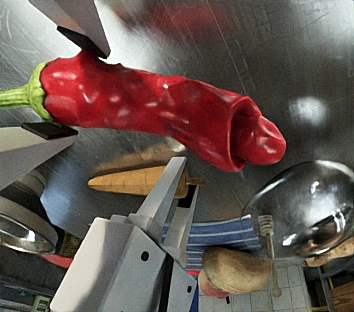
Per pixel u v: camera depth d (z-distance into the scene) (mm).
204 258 371
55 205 322
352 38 124
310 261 399
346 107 164
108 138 207
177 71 154
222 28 130
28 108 183
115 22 130
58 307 101
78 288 106
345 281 3649
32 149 71
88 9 67
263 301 1900
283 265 505
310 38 128
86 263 117
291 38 130
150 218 152
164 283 139
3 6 119
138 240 125
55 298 106
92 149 220
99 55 100
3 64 151
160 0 119
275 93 162
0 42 137
